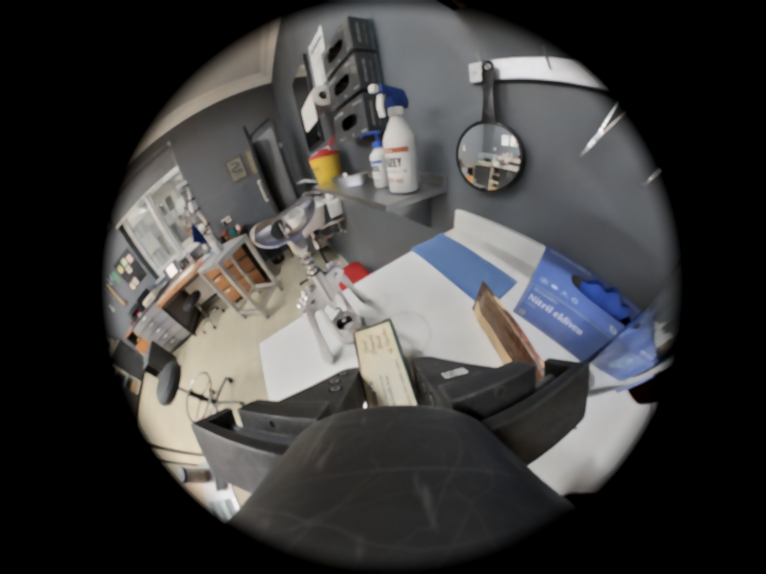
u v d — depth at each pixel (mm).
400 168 289
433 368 87
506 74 91
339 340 216
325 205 996
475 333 199
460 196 343
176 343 1106
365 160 548
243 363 1074
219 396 739
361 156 551
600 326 96
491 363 167
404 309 243
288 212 104
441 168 335
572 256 192
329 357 181
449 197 371
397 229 652
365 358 111
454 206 375
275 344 221
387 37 128
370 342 120
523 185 212
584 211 141
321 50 231
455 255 308
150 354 586
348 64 197
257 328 1353
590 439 56
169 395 298
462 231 382
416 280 282
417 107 259
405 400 86
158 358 697
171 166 582
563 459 59
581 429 71
